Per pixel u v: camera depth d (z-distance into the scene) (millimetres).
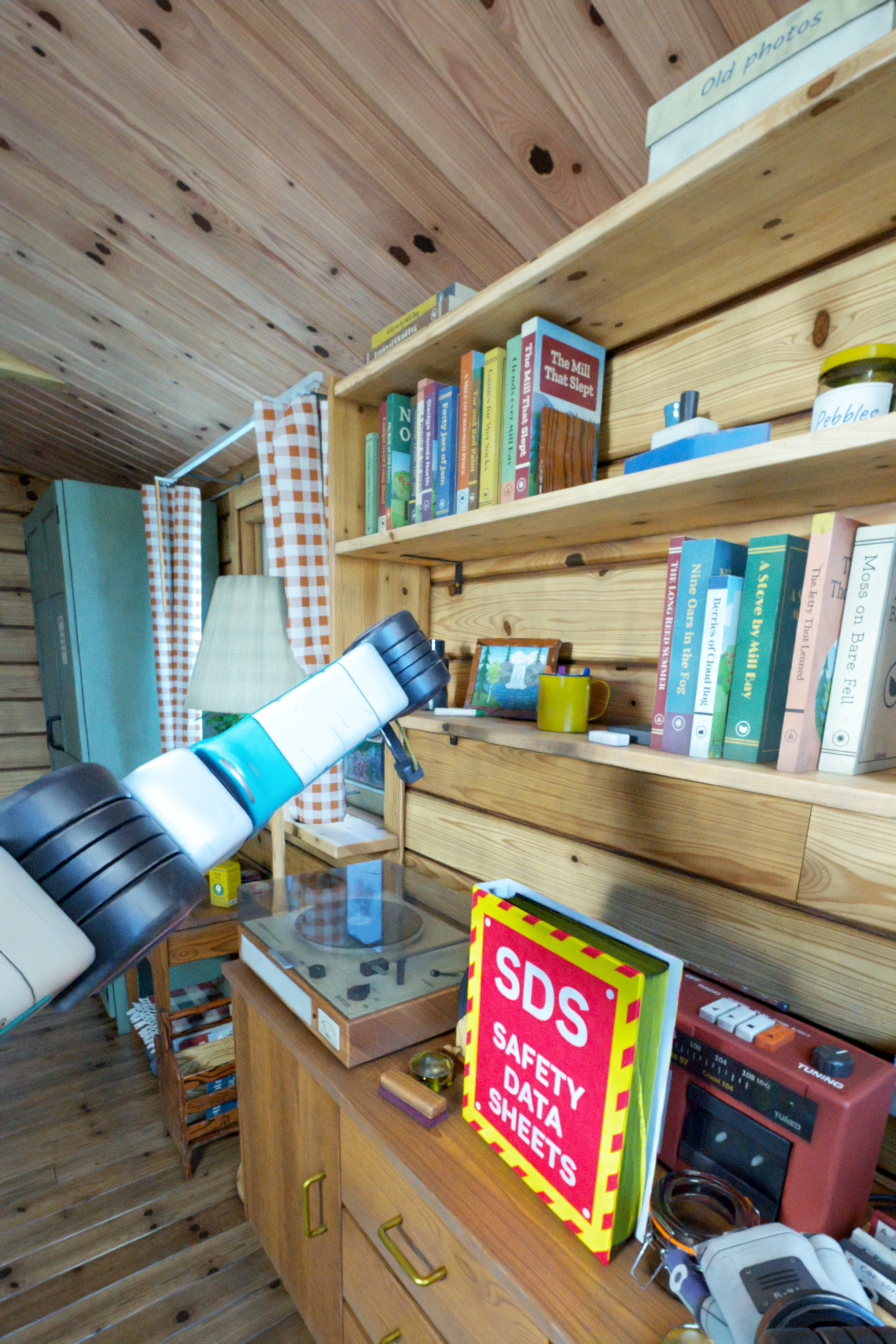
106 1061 2164
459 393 928
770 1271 352
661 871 968
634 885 1006
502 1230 678
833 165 567
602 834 1044
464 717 1059
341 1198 967
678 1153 748
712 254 694
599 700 1016
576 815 1083
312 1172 1038
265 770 431
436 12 660
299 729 456
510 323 852
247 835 408
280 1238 1214
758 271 721
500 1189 732
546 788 1130
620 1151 608
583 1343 566
